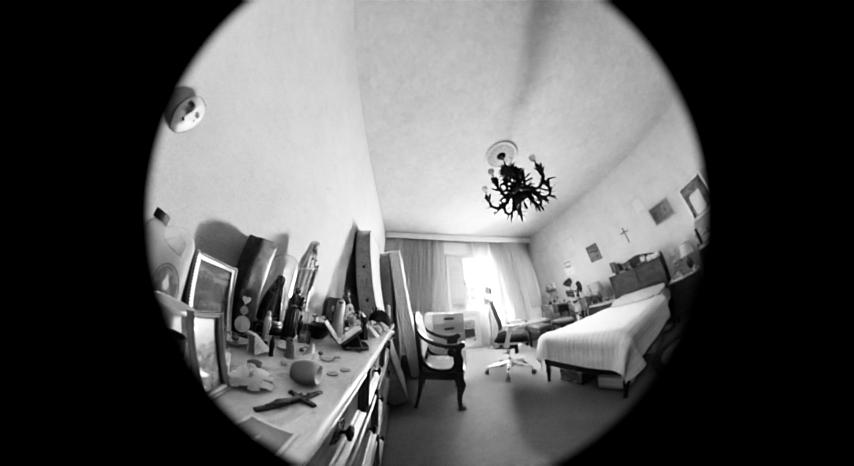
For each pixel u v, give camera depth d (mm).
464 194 2734
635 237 1554
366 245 1663
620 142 1488
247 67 251
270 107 431
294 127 610
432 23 834
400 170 2257
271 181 529
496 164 2119
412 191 2663
